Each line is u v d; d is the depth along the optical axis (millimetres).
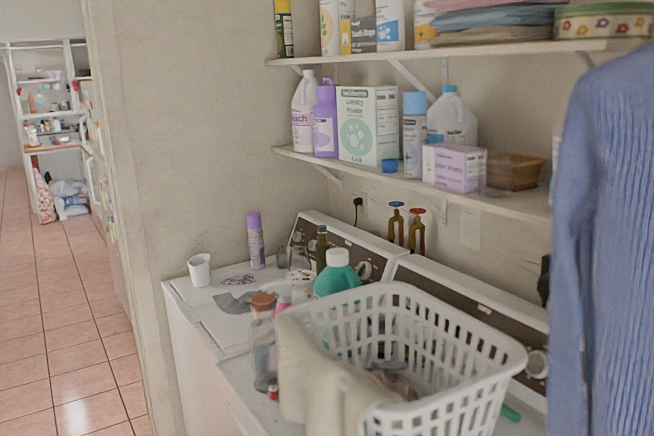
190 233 2169
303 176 2375
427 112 1546
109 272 4734
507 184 1319
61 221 6497
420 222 1836
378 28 1527
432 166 1416
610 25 992
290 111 2275
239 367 1456
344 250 1480
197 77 2046
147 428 2621
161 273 2143
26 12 4463
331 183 2421
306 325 1673
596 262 767
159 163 2045
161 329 2194
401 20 1482
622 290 739
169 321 2096
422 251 1872
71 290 4373
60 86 6685
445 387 1224
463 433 987
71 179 6923
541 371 1202
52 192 6677
